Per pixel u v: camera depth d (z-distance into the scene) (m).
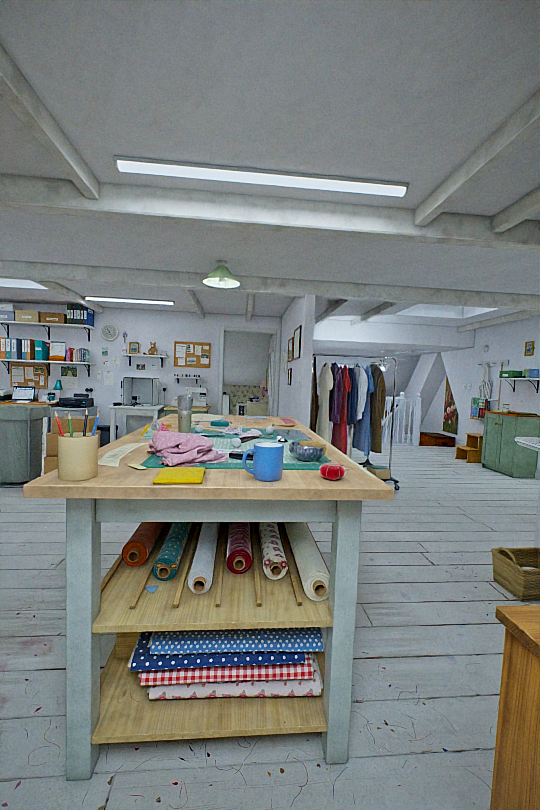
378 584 2.138
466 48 1.128
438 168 1.751
